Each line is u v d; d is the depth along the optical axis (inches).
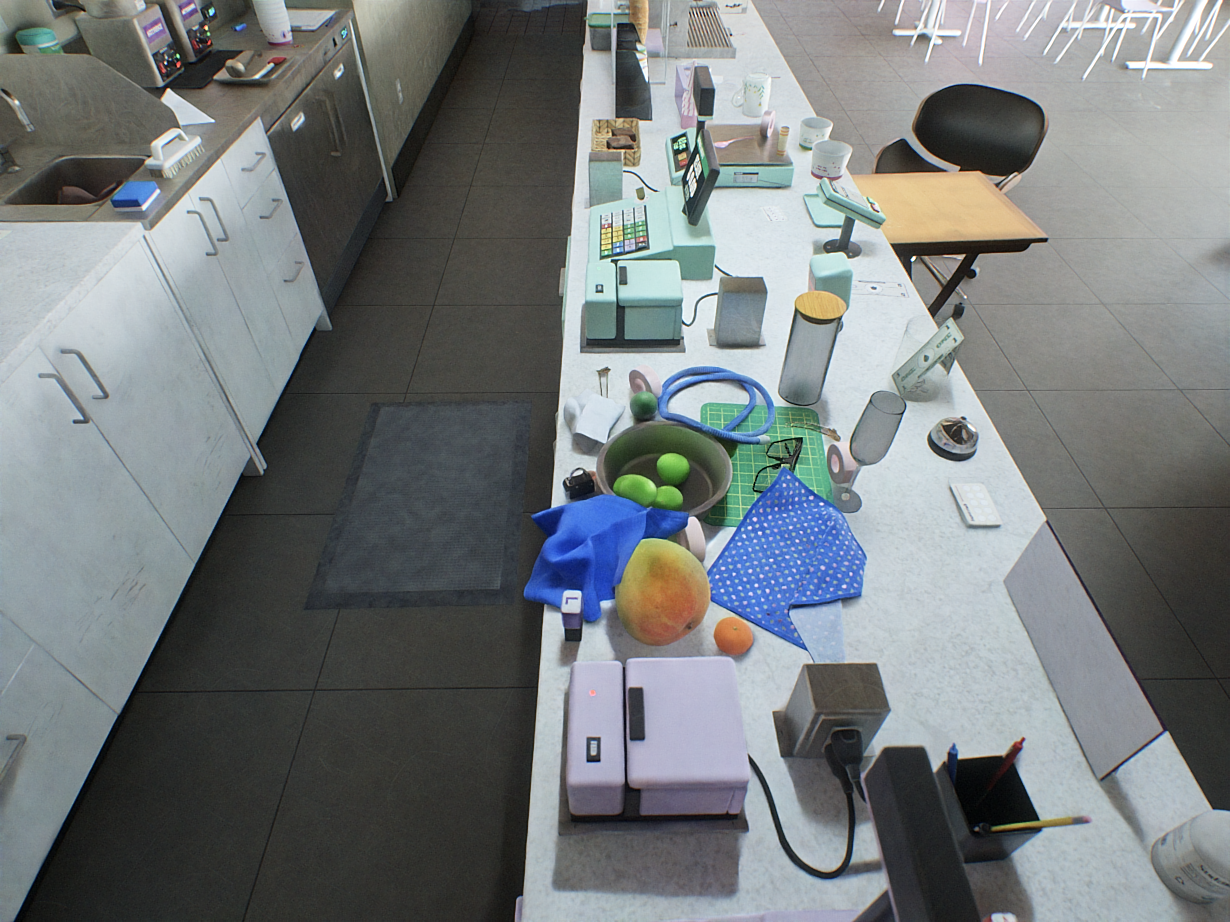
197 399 78.75
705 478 46.73
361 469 93.54
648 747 29.50
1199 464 96.56
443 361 111.00
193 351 78.06
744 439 46.94
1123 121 186.67
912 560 42.59
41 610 57.03
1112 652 32.31
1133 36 243.19
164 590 72.73
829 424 51.11
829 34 241.17
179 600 79.08
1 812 53.18
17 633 54.72
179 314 75.56
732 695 31.16
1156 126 184.39
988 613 40.02
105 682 64.18
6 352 53.89
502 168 161.96
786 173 76.94
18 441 54.92
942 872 18.12
